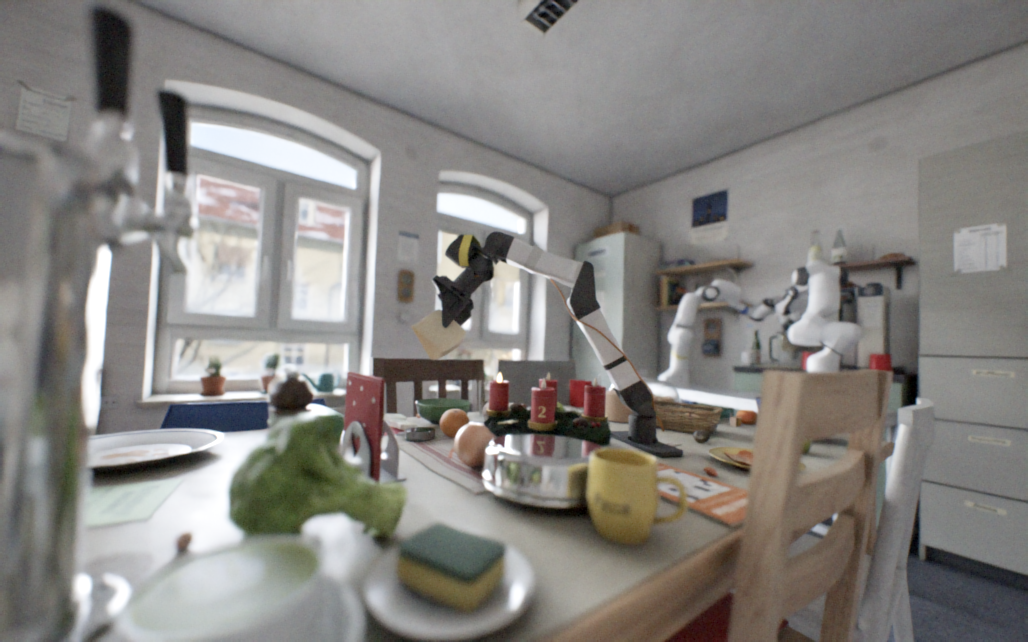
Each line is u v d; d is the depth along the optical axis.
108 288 1.811
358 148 2.615
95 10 0.251
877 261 2.178
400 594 0.318
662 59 2.116
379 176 2.577
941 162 1.827
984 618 1.424
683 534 0.464
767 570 0.399
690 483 0.629
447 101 2.546
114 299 1.823
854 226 2.419
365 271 2.726
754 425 1.224
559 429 0.749
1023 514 1.590
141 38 1.885
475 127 2.836
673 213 3.438
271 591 0.236
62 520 0.272
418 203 2.742
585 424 0.776
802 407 0.393
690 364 3.240
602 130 2.815
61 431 0.269
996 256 1.680
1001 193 1.678
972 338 1.723
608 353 0.897
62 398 0.269
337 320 2.618
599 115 2.638
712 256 3.135
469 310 0.922
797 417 0.387
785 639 0.675
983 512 1.674
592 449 0.577
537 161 3.315
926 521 1.808
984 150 1.723
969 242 1.744
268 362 2.264
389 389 1.171
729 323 3.001
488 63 2.193
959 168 1.780
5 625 0.247
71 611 0.277
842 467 0.516
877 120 2.356
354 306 2.674
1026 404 1.598
